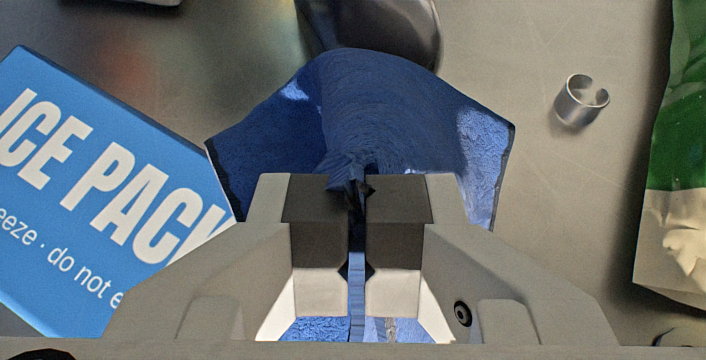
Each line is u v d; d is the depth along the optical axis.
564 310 0.063
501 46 0.265
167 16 0.282
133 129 0.232
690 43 0.243
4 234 0.216
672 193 0.213
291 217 0.082
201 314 0.063
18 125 0.235
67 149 0.229
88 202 0.220
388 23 0.233
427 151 0.134
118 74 0.269
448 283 0.078
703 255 0.198
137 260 0.209
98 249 0.212
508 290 0.067
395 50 0.233
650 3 0.270
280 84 0.263
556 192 0.235
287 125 0.242
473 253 0.073
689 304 0.205
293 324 0.204
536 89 0.255
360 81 0.161
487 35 0.268
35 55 0.249
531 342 0.058
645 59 0.258
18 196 0.222
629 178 0.236
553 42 0.264
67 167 0.226
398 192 0.088
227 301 0.065
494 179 0.225
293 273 0.086
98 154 0.228
